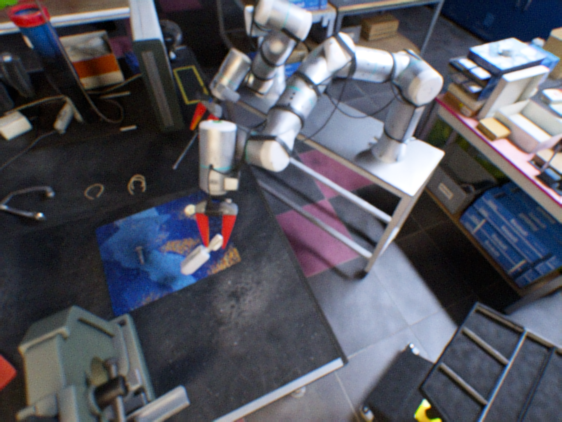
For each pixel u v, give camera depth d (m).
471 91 1.624
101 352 0.798
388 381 1.540
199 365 0.934
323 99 1.724
